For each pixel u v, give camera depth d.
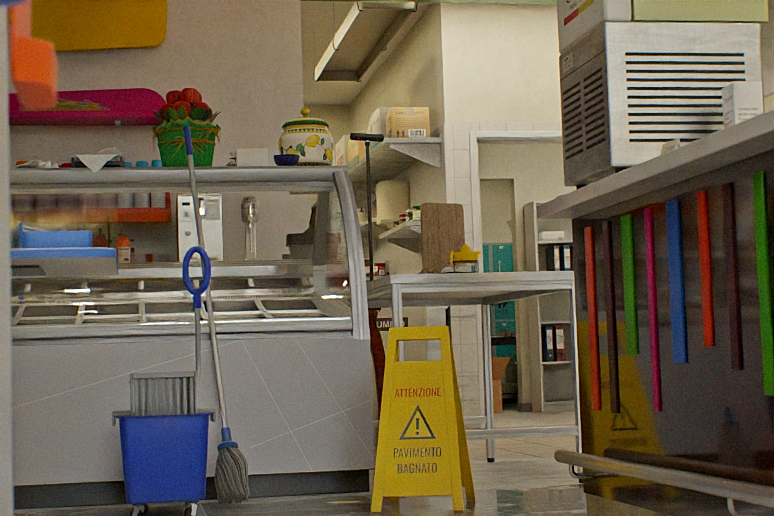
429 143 10.302
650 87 3.575
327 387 5.277
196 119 5.805
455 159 10.222
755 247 2.918
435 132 10.515
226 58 8.621
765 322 2.865
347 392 5.288
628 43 3.575
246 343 5.236
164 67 8.550
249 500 5.153
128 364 5.153
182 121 5.792
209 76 8.594
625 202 3.675
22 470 5.057
